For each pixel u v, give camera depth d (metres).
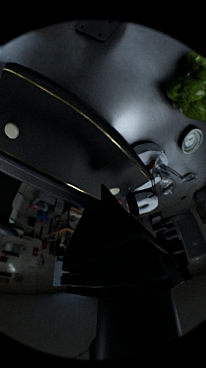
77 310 1.294
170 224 3.492
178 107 0.123
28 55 0.060
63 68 0.101
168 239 2.958
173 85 0.086
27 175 0.056
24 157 0.105
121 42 0.057
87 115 0.075
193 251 2.220
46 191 0.070
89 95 0.155
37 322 0.630
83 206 0.089
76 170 0.129
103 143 0.100
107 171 0.132
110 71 0.111
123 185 0.156
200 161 0.275
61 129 0.084
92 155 0.112
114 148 0.104
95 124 0.082
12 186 0.806
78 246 0.062
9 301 0.908
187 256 2.292
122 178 0.143
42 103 0.061
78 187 0.157
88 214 0.093
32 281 1.944
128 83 0.129
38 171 0.057
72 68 0.104
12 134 0.074
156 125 0.201
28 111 0.064
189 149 0.230
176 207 2.729
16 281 1.585
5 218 0.648
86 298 2.001
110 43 0.061
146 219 3.332
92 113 0.075
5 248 1.910
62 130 0.085
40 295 1.746
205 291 0.668
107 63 0.097
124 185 0.156
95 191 0.167
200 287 0.901
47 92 0.054
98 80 0.128
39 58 0.073
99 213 0.103
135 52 0.070
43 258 2.694
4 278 1.327
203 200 1.751
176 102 0.117
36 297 1.557
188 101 0.087
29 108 0.062
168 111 0.164
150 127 0.208
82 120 0.079
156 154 0.221
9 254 1.796
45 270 2.482
